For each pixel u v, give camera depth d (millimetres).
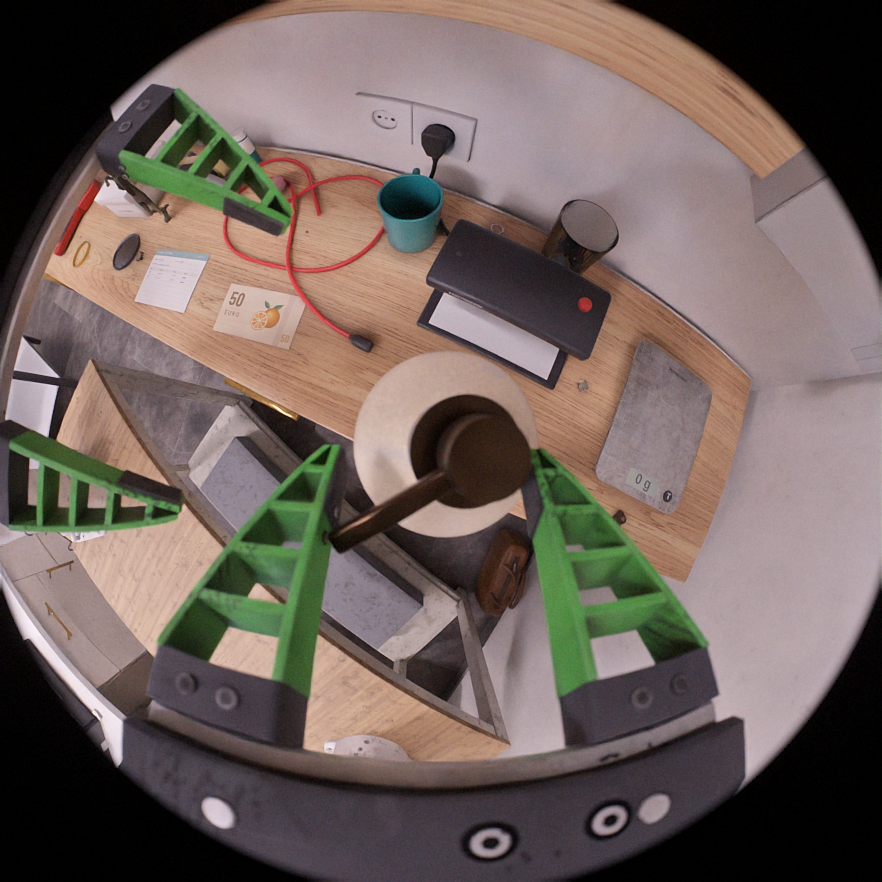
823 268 156
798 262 178
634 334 487
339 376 466
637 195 324
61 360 1265
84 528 63
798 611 266
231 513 1085
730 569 450
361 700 496
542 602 1071
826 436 324
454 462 76
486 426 77
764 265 280
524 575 1100
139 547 479
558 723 633
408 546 1362
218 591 58
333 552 1102
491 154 374
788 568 324
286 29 184
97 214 438
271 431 1222
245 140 387
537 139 315
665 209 318
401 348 470
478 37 186
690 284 418
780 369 427
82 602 700
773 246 243
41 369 1039
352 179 469
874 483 201
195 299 455
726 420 495
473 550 1374
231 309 457
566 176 357
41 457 52
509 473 78
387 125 368
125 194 350
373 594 1106
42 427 1040
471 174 432
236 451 1089
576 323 372
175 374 1319
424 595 1214
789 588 304
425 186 399
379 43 216
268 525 79
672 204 303
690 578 540
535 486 88
